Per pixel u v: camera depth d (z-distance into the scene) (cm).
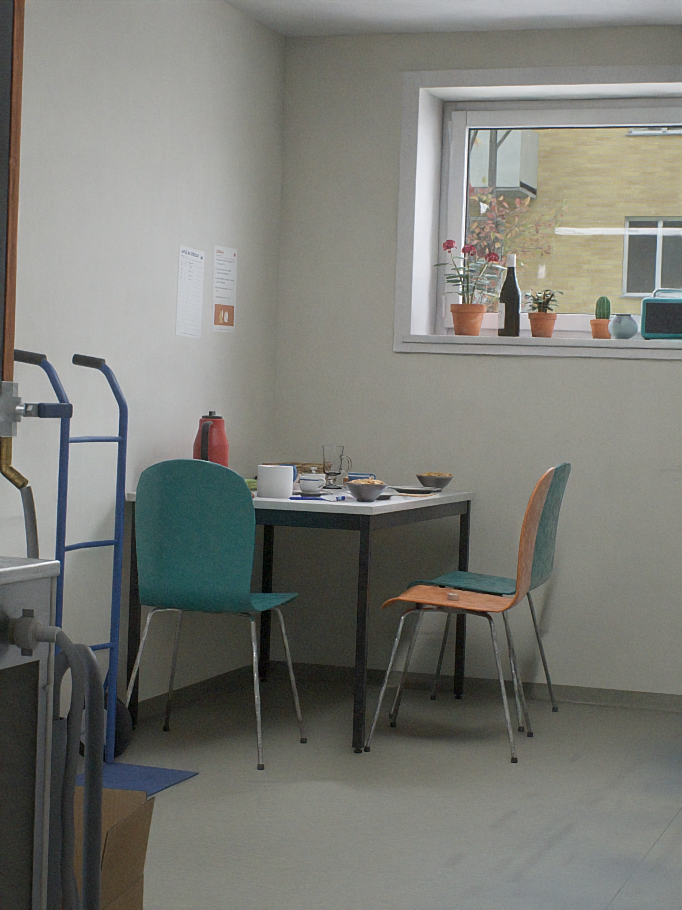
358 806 481.3
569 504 661.8
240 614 538.6
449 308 703.8
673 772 541.8
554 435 663.2
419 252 684.6
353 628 689.1
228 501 522.9
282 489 573.6
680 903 397.7
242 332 665.1
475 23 657.0
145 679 599.0
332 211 689.0
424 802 489.0
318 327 691.6
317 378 692.0
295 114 693.1
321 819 464.9
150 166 585.5
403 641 682.8
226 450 604.6
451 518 676.1
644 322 660.3
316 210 691.0
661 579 651.6
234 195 652.3
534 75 661.9
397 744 570.4
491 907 389.1
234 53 646.6
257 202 673.3
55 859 231.6
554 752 566.5
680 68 645.1
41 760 219.4
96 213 551.3
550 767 542.7
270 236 687.1
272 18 661.0
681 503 648.9
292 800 485.7
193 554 528.1
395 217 681.1
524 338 663.6
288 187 694.5
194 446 604.6
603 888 407.8
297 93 692.7
